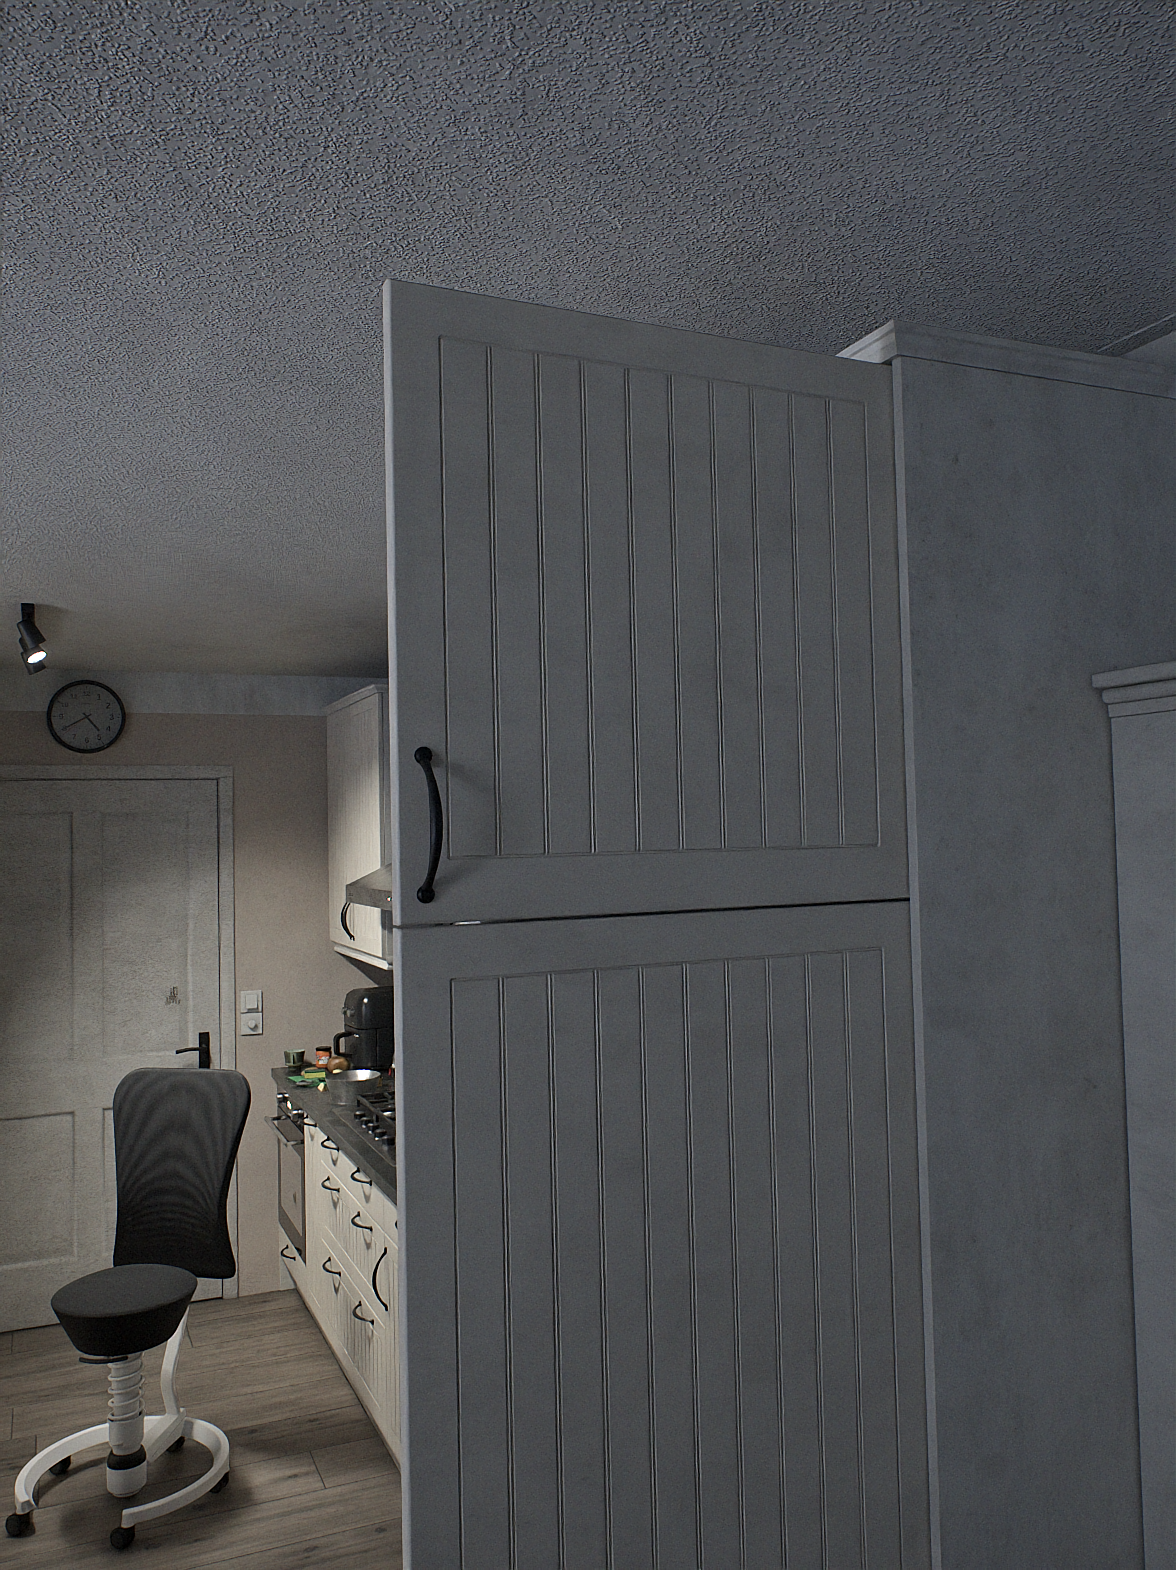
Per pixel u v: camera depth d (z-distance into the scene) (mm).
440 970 1162
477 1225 1165
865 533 1397
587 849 1232
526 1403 1178
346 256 1501
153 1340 3511
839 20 1082
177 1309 3543
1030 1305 1415
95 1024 4973
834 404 1387
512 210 1399
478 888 1182
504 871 1194
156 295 1596
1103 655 1505
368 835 4679
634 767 1261
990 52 1132
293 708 5333
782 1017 1320
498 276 1564
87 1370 4445
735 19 1078
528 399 1228
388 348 1172
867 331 1764
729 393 1328
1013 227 1465
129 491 2484
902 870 1397
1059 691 1475
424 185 1341
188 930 5139
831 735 1364
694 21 1079
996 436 1456
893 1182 1371
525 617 1215
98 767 5007
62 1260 4887
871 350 1430
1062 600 1484
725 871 1298
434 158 1288
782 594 1345
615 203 1389
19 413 2021
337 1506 3503
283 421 2088
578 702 1235
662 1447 1236
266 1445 3865
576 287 1600
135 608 3726
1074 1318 1439
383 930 4520
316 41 1095
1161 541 1552
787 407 1360
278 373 1873
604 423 1263
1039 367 1478
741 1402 1277
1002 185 1368
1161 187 1380
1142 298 1673
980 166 1328
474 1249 1163
